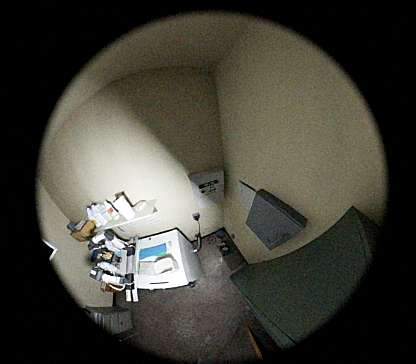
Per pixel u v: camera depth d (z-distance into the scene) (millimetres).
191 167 742
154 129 420
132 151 407
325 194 103
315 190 148
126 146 355
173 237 800
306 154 155
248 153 483
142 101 227
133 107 215
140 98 200
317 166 123
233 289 606
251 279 315
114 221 382
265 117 250
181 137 560
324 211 104
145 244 654
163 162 596
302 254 138
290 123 159
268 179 400
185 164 700
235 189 805
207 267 1036
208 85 345
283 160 274
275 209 324
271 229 365
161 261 429
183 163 687
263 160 391
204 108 487
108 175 334
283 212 283
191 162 717
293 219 224
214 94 423
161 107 342
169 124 456
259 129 323
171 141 540
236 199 842
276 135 253
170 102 347
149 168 556
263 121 274
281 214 290
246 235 827
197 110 478
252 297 113
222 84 304
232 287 643
